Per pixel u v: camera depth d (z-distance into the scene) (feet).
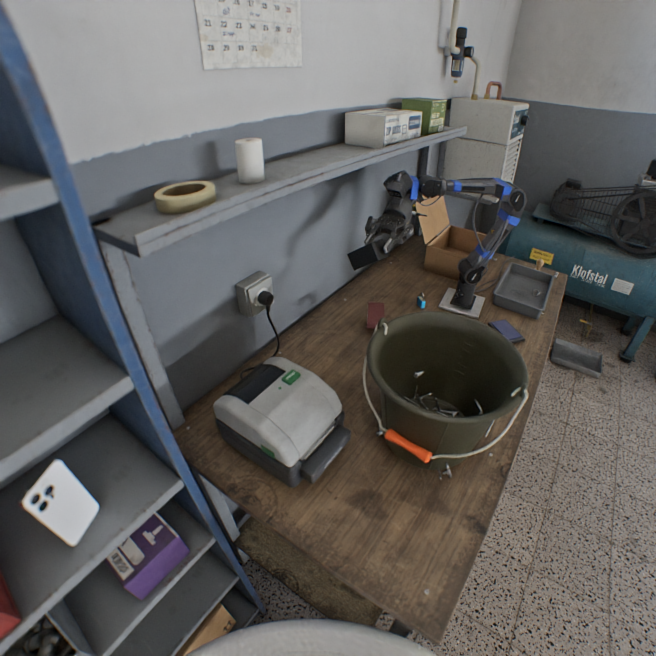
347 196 3.979
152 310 2.443
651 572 4.242
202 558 3.102
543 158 8.202
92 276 1.180
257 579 4.330
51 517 1.462
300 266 3.726
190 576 2.963
